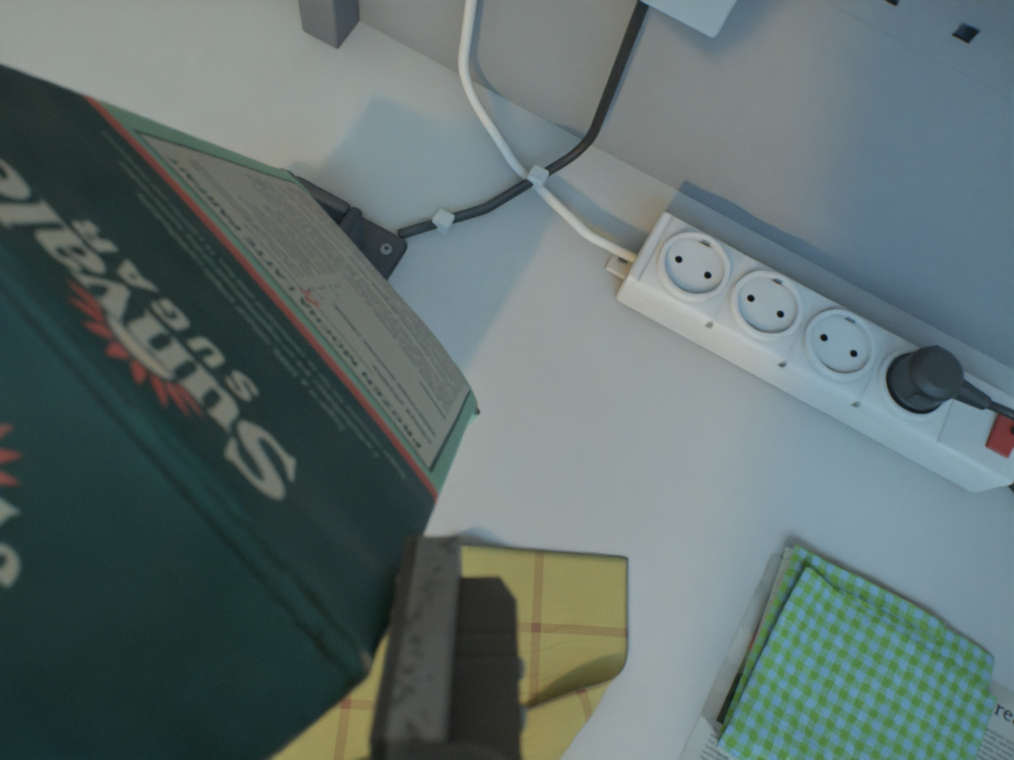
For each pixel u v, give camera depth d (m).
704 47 0.490
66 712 0.086
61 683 0.086
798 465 0.567
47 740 0.086
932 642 0.531
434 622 0.092
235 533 0.084
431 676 0.084
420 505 0.135
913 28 0.416
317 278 0.175
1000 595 0.557
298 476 0.106
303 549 0.091
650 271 0.551
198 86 0.598
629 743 0.505
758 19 0.455
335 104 0.606
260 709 0.086
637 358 0.576
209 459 0.086
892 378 0.540
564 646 0.516
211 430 0.093
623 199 0.610
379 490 0.124
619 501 0.547
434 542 0.107
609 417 0.562
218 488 0.084
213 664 0.085
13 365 0.082
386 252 0.563
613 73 0.516
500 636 0.096
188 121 0.590
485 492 0.539
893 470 0.574
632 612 0.527
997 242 0.509
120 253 0.107
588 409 0.562
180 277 0.118
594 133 0.574
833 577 0.538
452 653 0.091
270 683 0.085
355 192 0.588
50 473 0.083
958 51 0.415
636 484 0.551
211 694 0.086
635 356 0.577
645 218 0.608
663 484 0.553
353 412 0.137
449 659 0.086
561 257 0.592
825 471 0.568
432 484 0.149
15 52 0.590
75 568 0.084
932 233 0.529
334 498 0.110
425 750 0.074
